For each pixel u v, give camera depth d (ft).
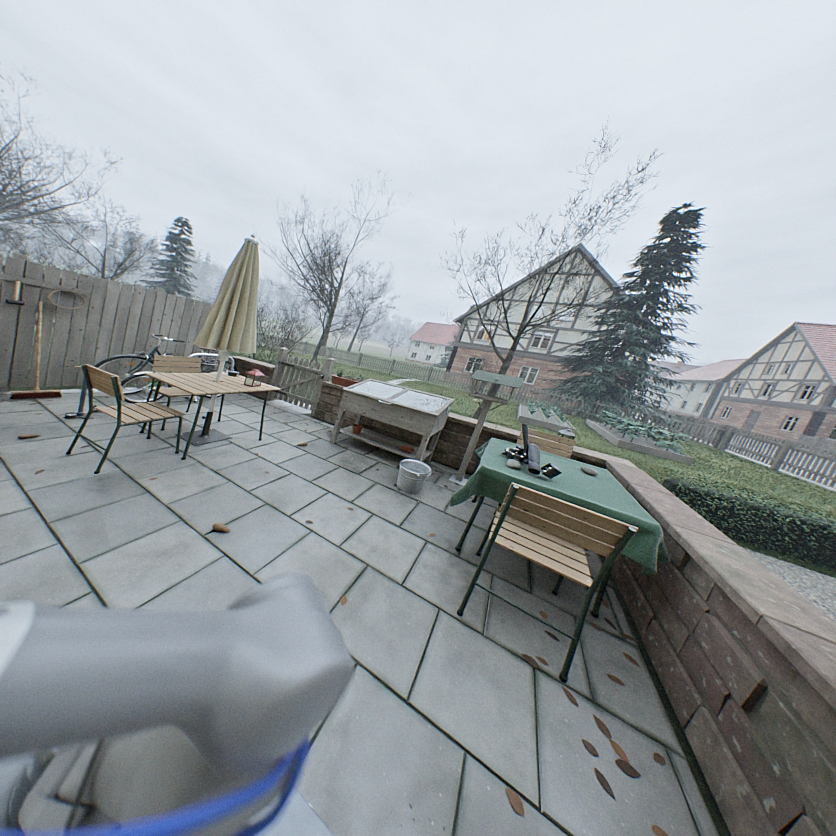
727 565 3.442
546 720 2.983
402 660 3.308
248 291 7.608
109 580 3.611
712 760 2.722
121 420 5.991
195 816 0.321
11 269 8.346
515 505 3.863
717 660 3.004
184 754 0.424
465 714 2.906
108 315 10.551
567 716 3.054
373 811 2.191
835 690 2.056
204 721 0.368
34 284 8.768
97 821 0.561
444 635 3.702
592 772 2.645
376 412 9.034
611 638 4.124
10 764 0.882
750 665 2.715
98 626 0.326
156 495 5.416
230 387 7.756
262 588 0.564
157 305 11.759
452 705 2.962
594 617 4.446
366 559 4.777
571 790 2.502
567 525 3.560
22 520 4.280
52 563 3.695
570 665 3.415
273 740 0.399
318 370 12.775
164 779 0.415
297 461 7.972
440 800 2.308
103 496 5.121
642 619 4.277
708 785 2.702
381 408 8.953
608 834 2.292
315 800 2.192
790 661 2.363
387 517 6.091
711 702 2.933
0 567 3.520
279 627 0.480
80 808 0.553
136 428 8.178
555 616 4.328
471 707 2.975
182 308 12.603
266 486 6.424
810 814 2.040
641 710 3.247
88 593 3.417
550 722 2.972
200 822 0.323
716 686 2.927
